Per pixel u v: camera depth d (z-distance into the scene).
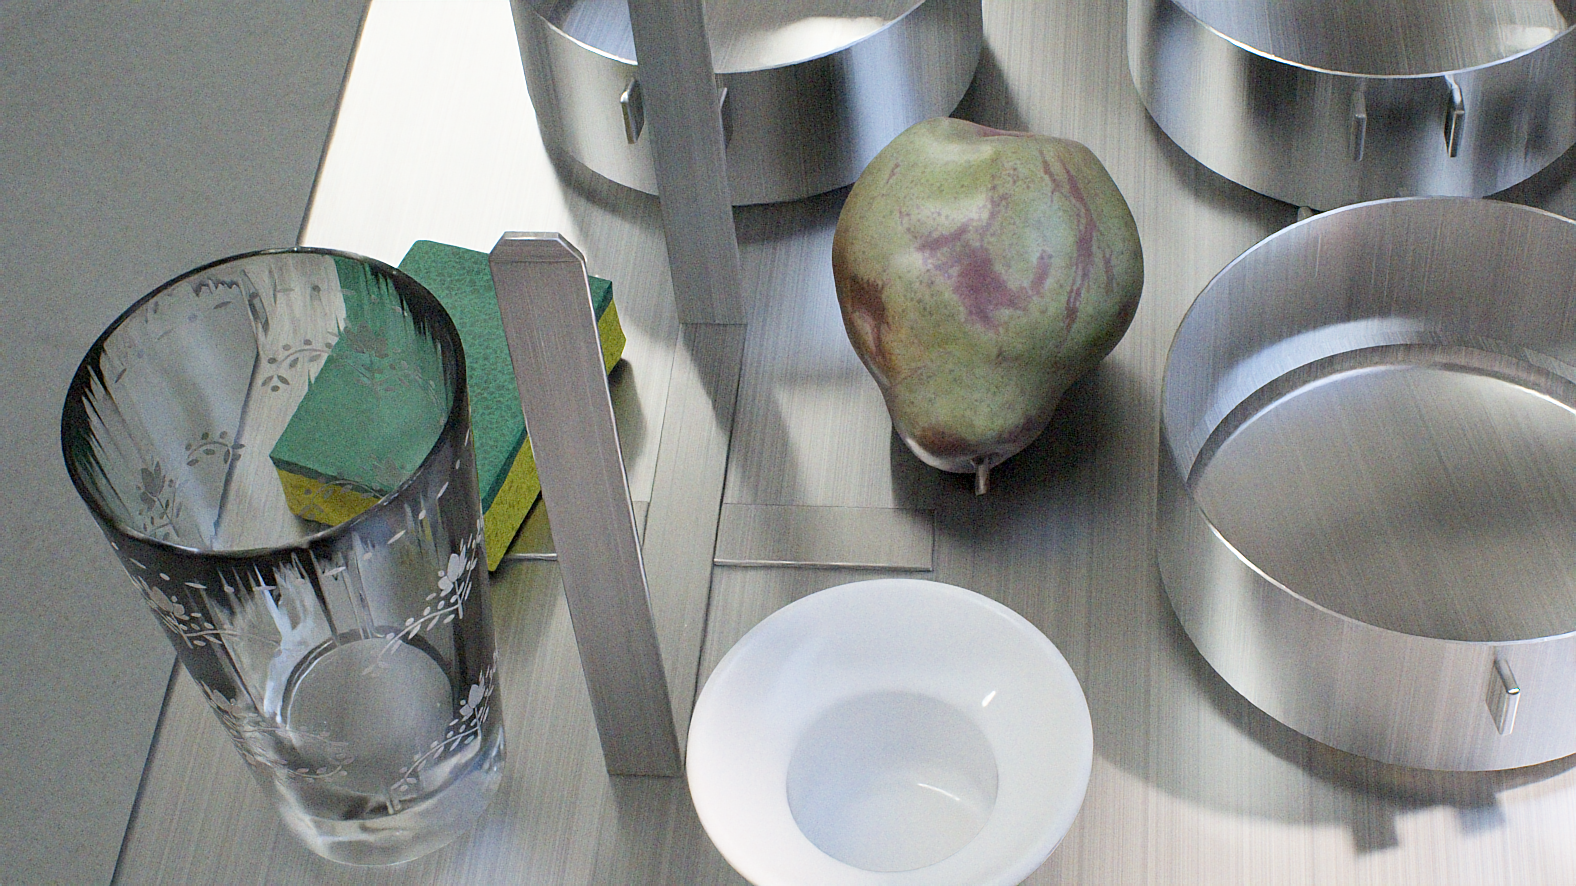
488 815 0.632
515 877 0.621
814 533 0.674
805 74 0.708
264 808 0.638
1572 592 0.646
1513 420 0.680
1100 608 0.655
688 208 0.689
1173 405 0.649
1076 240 0.650
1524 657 0.577
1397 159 0.704
